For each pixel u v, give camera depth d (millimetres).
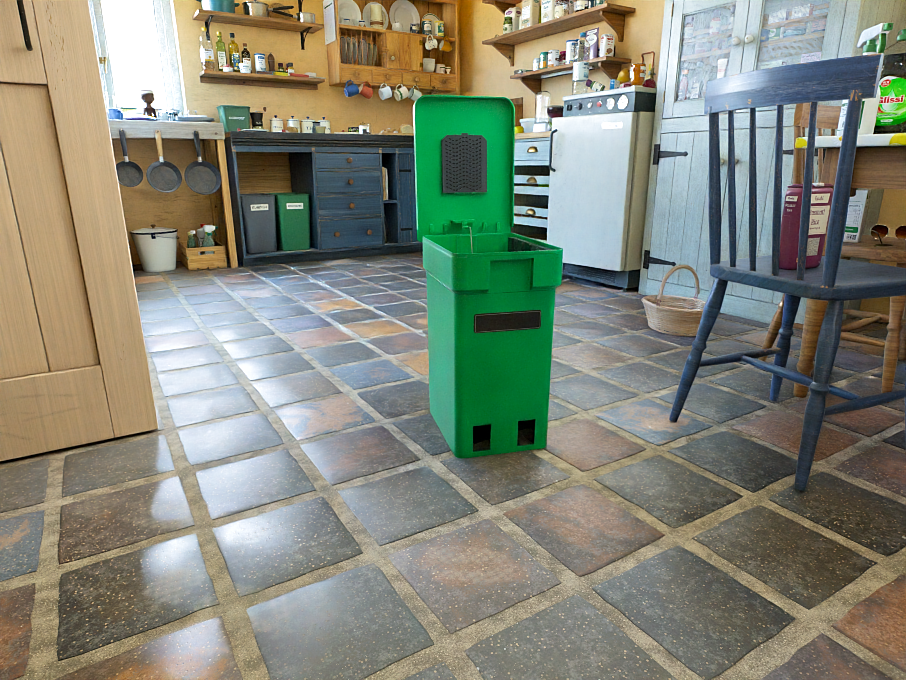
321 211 4246
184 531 1152
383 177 4475
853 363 2100
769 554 1077
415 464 1407
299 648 870
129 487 1310
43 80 1269
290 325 2614
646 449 1478
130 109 3974
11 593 984
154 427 1568
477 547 1098
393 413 1689
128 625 914
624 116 2971
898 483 1314
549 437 1539
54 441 1451
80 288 1409
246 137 3843
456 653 863
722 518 1190
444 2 4711
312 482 1328
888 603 956
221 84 4221
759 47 2573
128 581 1011
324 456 1442
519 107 4515
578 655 857
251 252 4128
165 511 1215
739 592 982
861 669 832
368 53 4601
